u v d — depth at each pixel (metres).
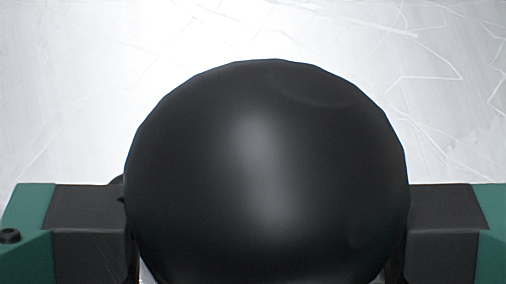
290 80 0.133
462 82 0.212
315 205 0.126
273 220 0.125
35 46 0.221
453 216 0.145
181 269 0.130
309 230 0.126
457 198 0.150
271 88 0.131
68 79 0.218
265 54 0.217
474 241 0.142
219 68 0.137
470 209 0.147
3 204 0.208
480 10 0.217
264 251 0.126
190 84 0.136
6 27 0.223
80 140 0.212
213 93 0.132
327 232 0.126
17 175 0.210
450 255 0.143
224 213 0.126
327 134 0.128
